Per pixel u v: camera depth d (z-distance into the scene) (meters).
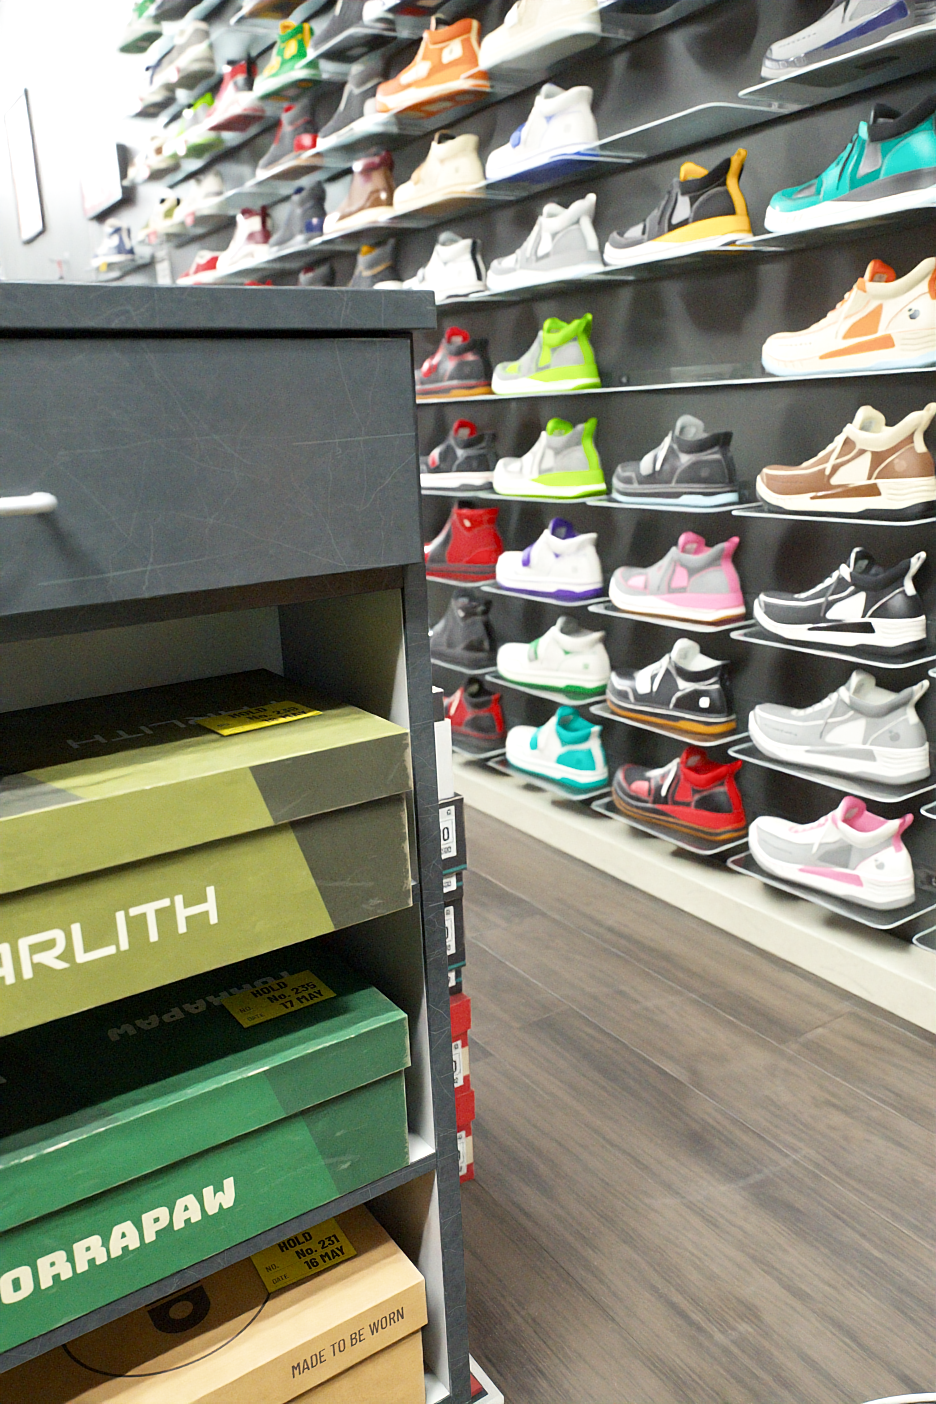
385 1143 0.845
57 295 0.589
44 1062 0.790
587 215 2.061
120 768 0.692
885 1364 1.140
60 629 0.643
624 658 2.338
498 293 2.229
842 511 1.622
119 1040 0.814
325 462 0.695
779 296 1.841
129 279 4.606
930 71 1.559
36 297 0.584
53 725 0.800
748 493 1.952
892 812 1.828
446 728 1.285
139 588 0.646
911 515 1.550
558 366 2.136
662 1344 1.175
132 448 0.629
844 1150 1.460
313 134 2.866
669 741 2.263
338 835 0.737
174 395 0.636
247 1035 0.812
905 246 1.635
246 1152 0.779
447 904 1.341
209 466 0.655
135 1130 0.725
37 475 0.604
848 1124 1.512
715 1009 1.809
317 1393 0.854
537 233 2.134
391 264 2.665
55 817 0.628
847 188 1.537
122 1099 0.742
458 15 2.420
